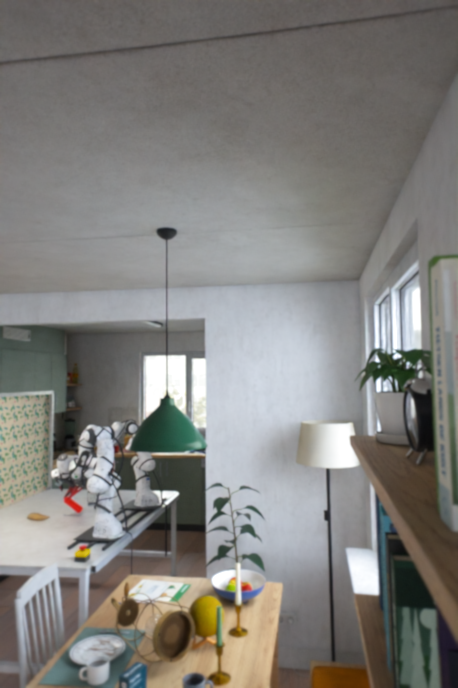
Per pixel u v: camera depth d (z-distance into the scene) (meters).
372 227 2.152
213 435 3.404
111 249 2.469
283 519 3.294
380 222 2.084
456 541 0.401
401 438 0.950
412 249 1.669
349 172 1.575
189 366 6.719
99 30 0.935
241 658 1.968
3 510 4.168
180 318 3.493
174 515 4.680
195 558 5.145
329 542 2.988
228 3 0.871
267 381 3.367
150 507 4.069
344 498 3.240
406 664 0.683
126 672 1.630
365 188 1.709
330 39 0.964
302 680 3.098
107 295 3.591
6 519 3.898
